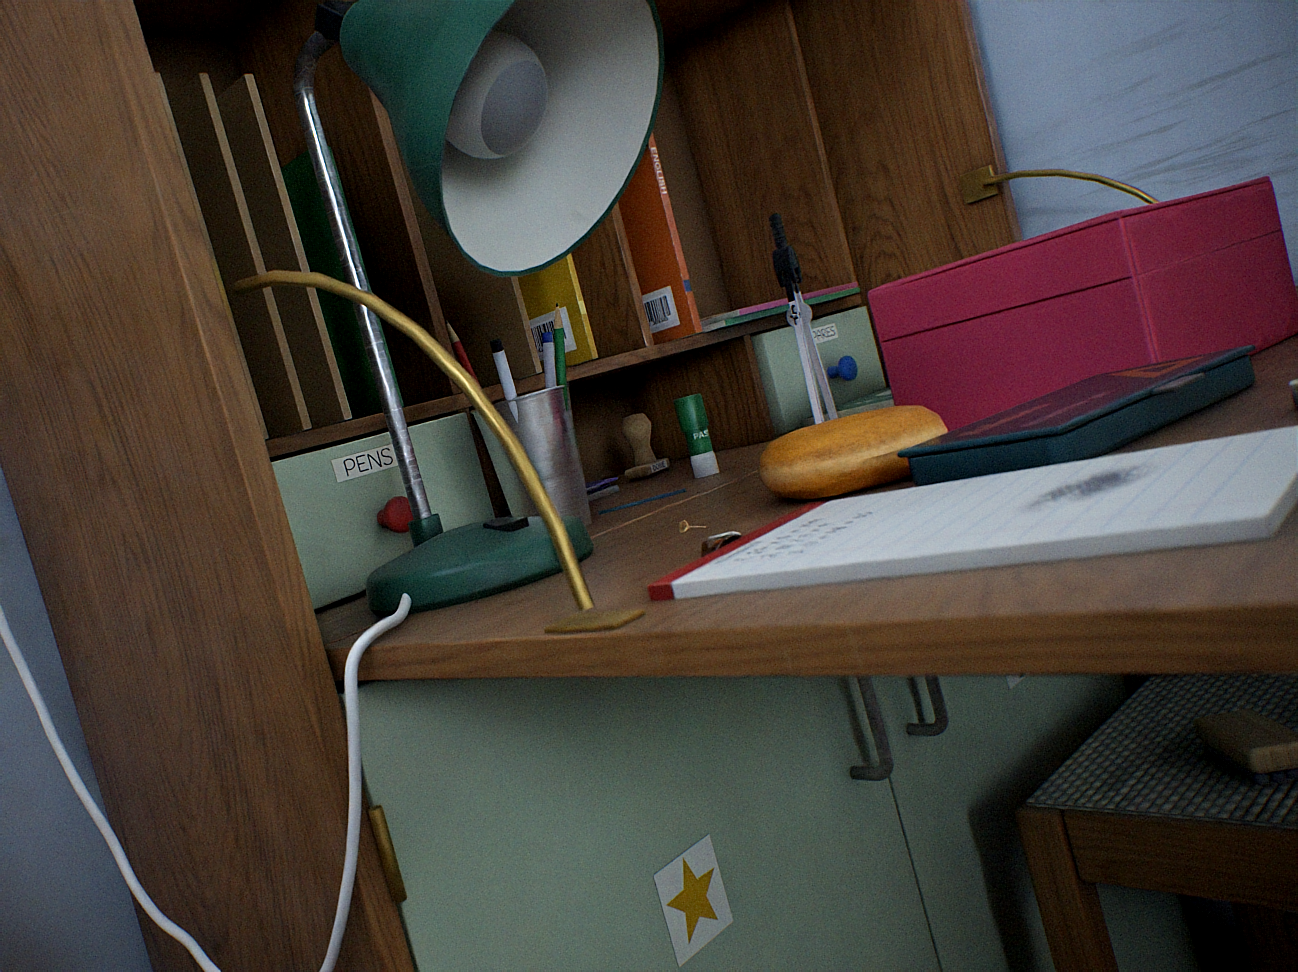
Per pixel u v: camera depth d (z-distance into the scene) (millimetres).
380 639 561
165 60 913
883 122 1236
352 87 851
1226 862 776
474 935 611
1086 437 508
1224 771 840
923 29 1183
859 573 400
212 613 616
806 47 1278
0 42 628
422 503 692
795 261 733
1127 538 341
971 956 932
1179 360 620
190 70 926
